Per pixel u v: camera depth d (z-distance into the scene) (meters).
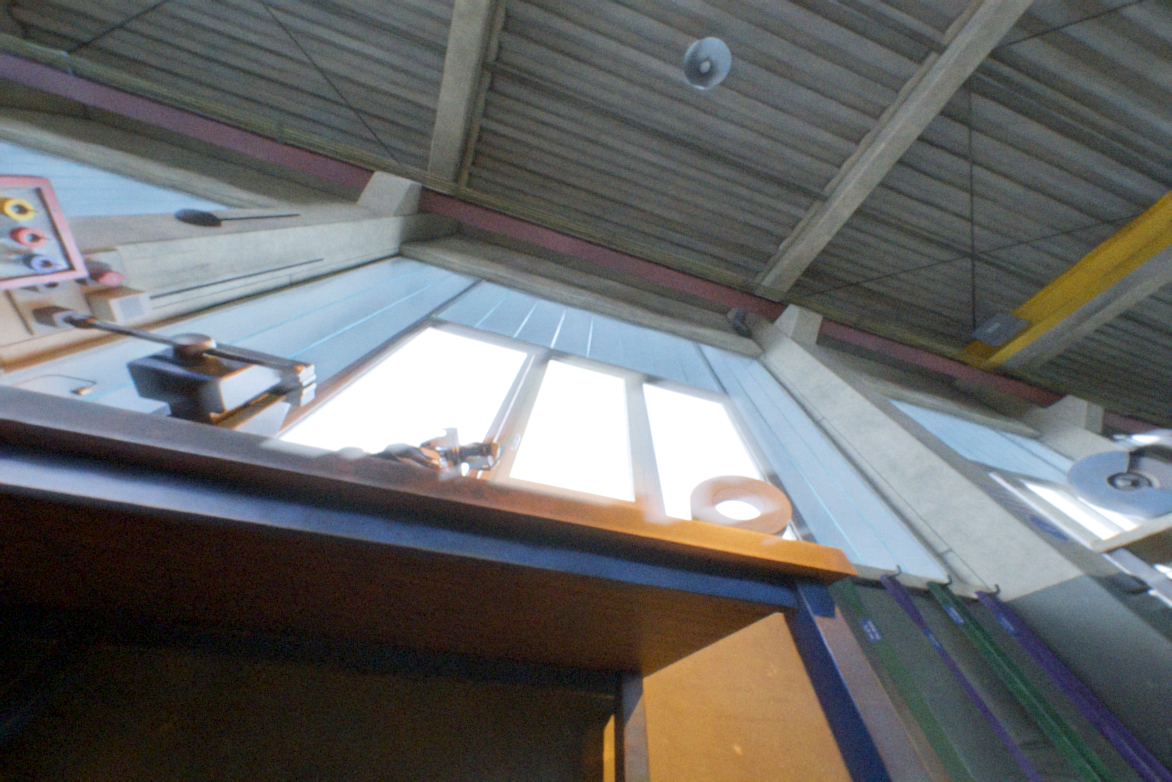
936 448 2.236
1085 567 1.510
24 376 1.248
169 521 0.472
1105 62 3.734
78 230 1.397
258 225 2.017
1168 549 0.981
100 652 0.642
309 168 3.383
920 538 2.029
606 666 0.823
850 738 0.392
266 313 2.022
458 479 0.458
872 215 4.574
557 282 4.061
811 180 4.427
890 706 0.411
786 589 0.525
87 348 1.411
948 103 3.956
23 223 1.029
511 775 0.723
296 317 2.083
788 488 2.095
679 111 3.976
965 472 2.034
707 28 3.622
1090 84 3.808
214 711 0.678
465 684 0.823
